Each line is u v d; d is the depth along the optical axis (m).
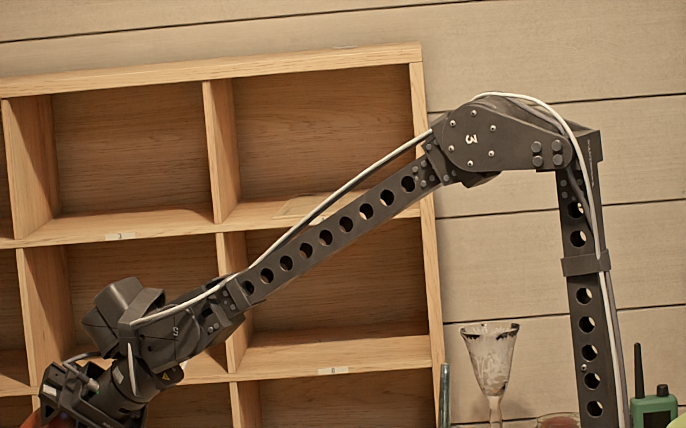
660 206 2.386
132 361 1.890
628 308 2.411
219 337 1.867
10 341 2.415
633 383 2.417
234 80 2.360
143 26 2.384
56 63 2.394
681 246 2.392
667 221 2.388
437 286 2.116
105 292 1.910
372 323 2.393
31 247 2.182
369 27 2.372
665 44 2.360
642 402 2.113
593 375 1.717
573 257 1.674
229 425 2.417
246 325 2.306
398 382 2.401
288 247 1.814
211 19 2.379
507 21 2.364
